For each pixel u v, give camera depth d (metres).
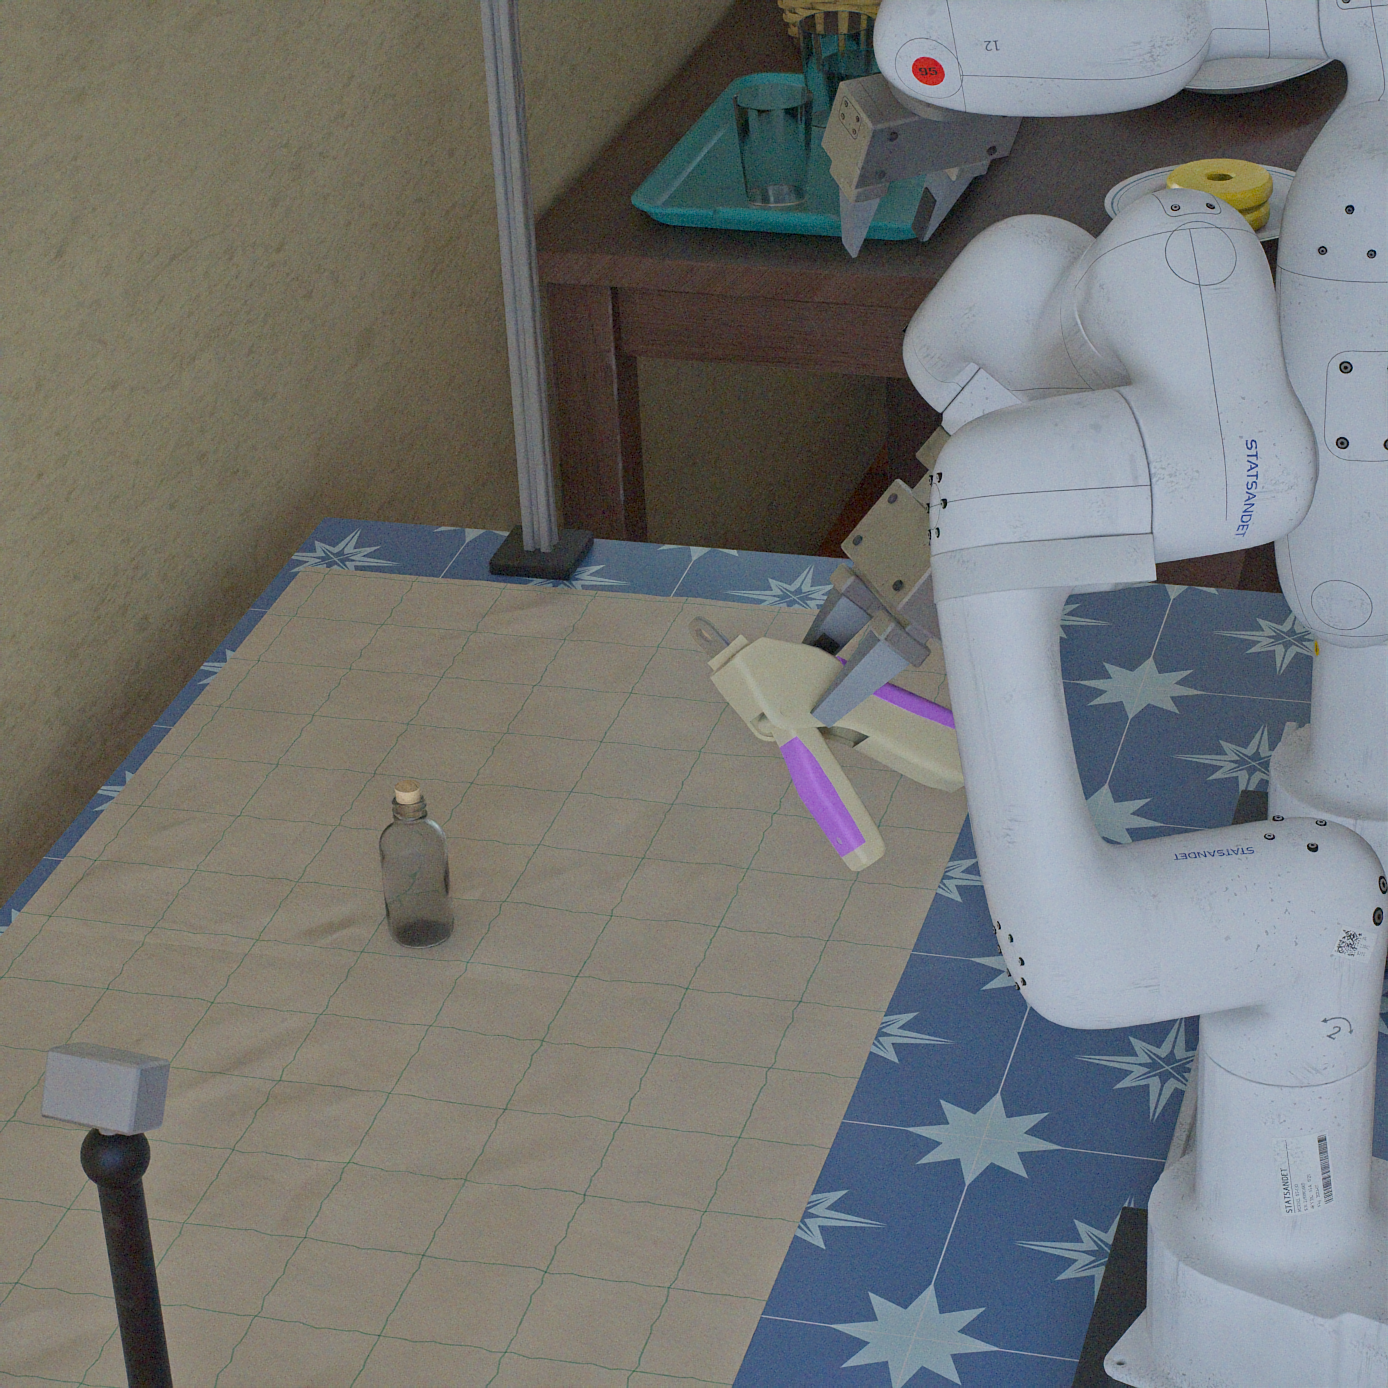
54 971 2.098
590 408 3.140
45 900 2.169
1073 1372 1.736
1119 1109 1.924
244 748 2.323
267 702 2.376
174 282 2.489
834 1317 1.781
